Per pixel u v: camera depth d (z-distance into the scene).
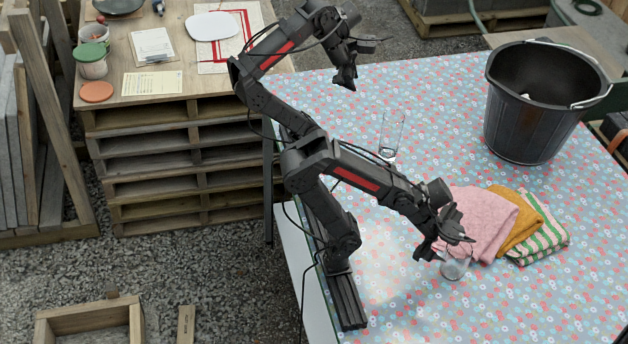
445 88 2.063
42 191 2.692
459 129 1.911
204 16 2.527
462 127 1.918
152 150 2.330
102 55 2.158
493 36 3.197
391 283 1.480
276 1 4.186
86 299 2.426
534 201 1.650
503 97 1.662
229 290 2.487
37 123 2.801
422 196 1.315
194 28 2.459
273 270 2.571
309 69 3.630
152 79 2.221
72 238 2.628
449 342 1.371
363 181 1.243
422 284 1.482
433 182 1.328
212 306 2.434
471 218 1.571
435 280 1.492
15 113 2.133
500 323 1.412
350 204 1.661
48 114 2.152
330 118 1.922
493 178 1.759
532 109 1.616
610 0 3.723
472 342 1.374
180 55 2.342
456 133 1.896
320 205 1.276
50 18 2.442
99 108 2.143
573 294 1.480
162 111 2.290
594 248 1.587
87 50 2.177
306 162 1.173
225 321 2.389
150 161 2.450
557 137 1.693
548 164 1.812
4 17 1.917
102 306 2.244
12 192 2.365
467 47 3.872
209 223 2.721
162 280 2.512
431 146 1.847
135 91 2.165
